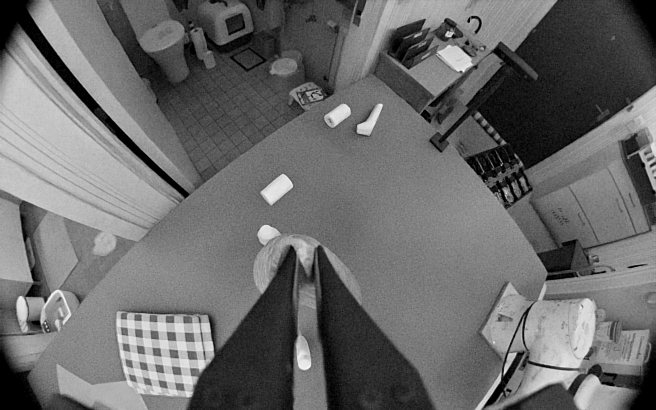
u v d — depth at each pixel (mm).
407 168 692
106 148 313
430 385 494
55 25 131
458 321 565
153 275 479
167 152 676
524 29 1087
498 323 533
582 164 1258
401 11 685
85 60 227
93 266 1043
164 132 862
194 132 1469
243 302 504
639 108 621
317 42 1418
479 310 583
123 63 592
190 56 1705
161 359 377
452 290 592
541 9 873
